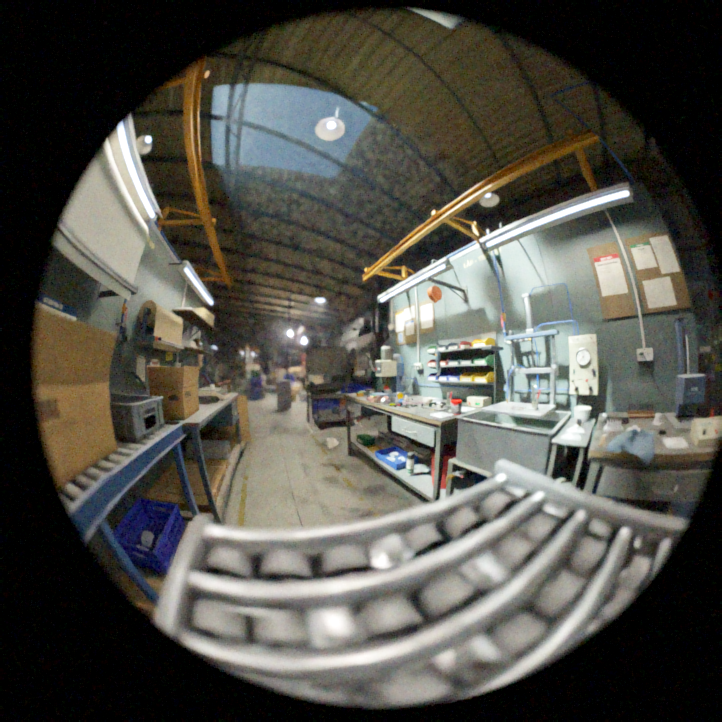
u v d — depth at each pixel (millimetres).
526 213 3448
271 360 14140
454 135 2159
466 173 3114
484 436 980
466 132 2035
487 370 1653
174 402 830
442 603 174
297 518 1245
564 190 2409
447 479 1046
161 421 652
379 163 3069
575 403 984
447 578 225
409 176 3423
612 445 404
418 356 2471
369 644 101
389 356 2400
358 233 5796
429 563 268
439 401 1848
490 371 1626
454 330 2006
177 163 1463
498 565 236
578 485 785
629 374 645
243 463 2035
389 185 3743
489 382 1491
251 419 4206
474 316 1786
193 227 3671
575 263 933
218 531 268
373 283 9942
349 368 8661
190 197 2633
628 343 653
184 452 1642
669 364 368
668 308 347
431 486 1447
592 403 872
